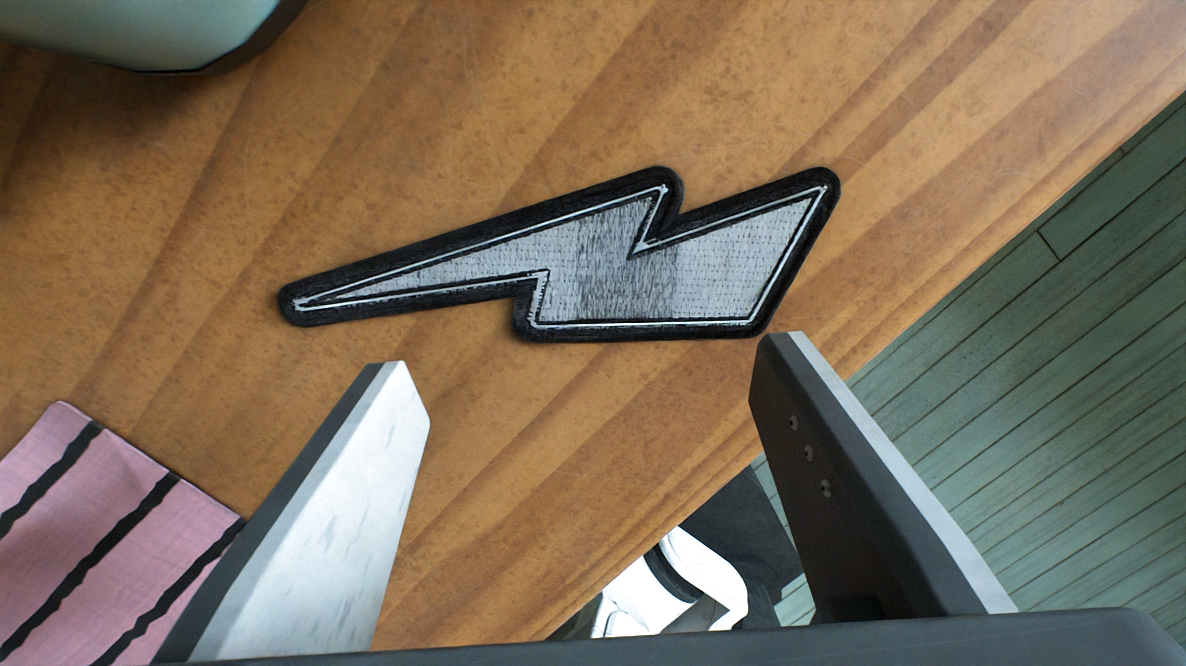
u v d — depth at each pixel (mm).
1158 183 857
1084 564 1197
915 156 134
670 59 124
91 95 125
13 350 151
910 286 148
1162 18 122
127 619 178
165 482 168
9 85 124
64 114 126
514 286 144
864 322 152
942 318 947
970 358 980
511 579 190
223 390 157
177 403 158
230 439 164
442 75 124
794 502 81
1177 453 1076
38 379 154
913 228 141
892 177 136
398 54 122
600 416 163
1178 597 1245
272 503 65
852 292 148
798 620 1254
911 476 61
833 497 66
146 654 185
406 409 98
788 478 83
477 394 159
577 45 122
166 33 92
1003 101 129
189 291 145
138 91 125
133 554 172
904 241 142
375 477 83
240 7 98
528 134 130
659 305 147
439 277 142
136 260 141
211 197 135
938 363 983
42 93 124
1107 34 123
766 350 92
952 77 126
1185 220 883
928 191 137
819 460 70
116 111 126
